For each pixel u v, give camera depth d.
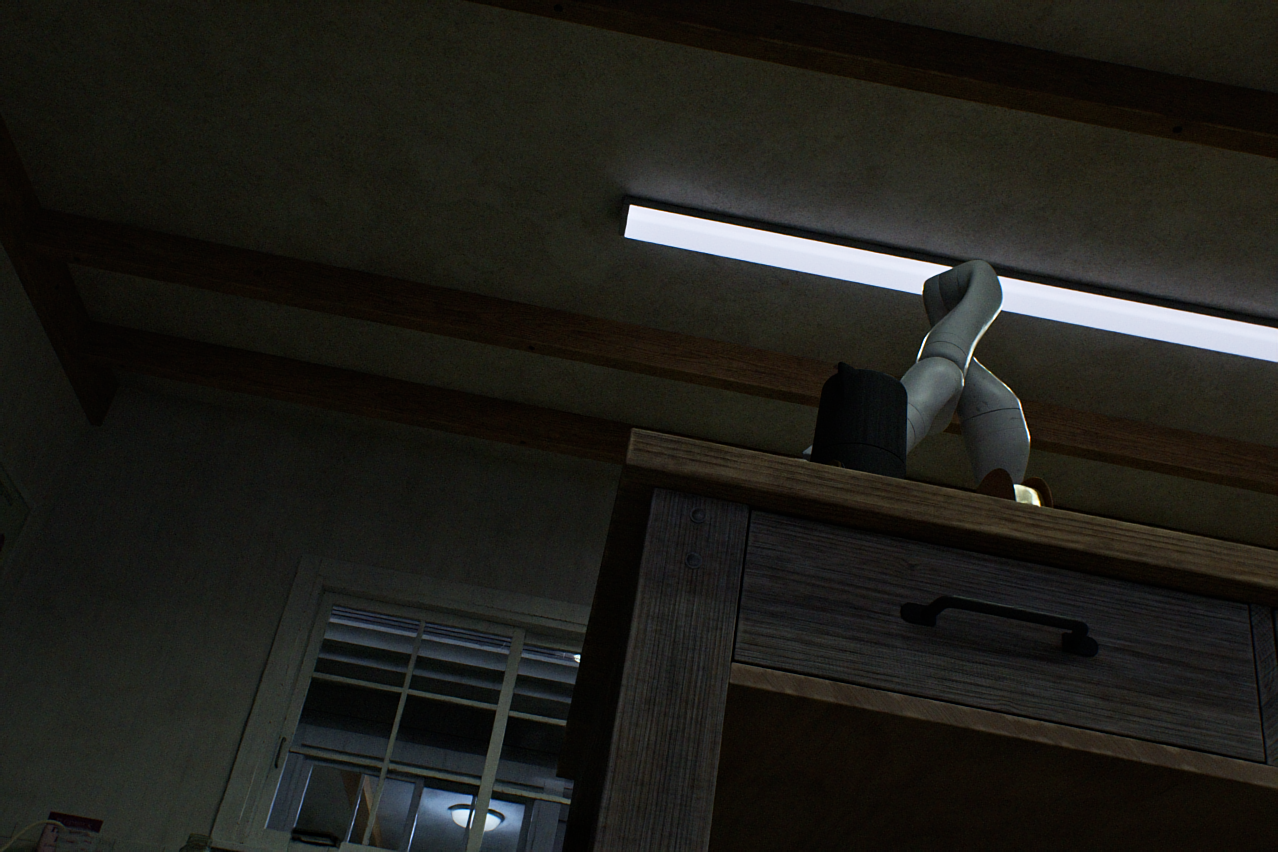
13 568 4.463
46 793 4.200
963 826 1.328
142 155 3.793
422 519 4.830
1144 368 3.930
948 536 1.173
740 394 4.376
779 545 1.162
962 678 1.118
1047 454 4.406
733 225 3.611
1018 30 2.956
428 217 3.831
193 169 3.810
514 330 4.059
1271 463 4.137
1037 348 3.924
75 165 3.880
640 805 1.028
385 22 3.219
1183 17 2.867
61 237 4.036
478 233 3.859
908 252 3.633
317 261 4.099
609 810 1.024
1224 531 4.656
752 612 1.126
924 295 1.989
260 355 4.603
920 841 1.397
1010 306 3.674
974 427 1.912
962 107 3.170
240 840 4.192
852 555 1.165
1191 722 1.123
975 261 1.965
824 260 3.624
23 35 3.457
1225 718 1.128
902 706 1.099
